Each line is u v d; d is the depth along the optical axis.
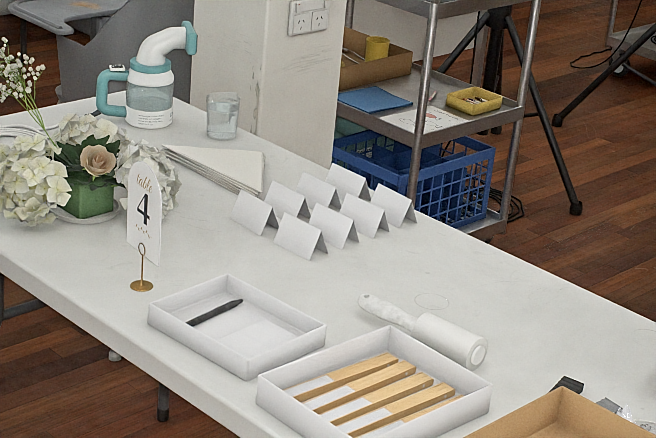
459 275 2.210
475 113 3.668
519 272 2.240
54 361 3.269
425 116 3.432
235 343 1.921
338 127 4.157
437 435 1.763
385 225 2.337
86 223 2.261
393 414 1.773
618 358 2.001
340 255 2.240
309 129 3.027
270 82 2.886
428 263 2.241
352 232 2.285
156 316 1.952
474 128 3.598
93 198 2.268
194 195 2.413
